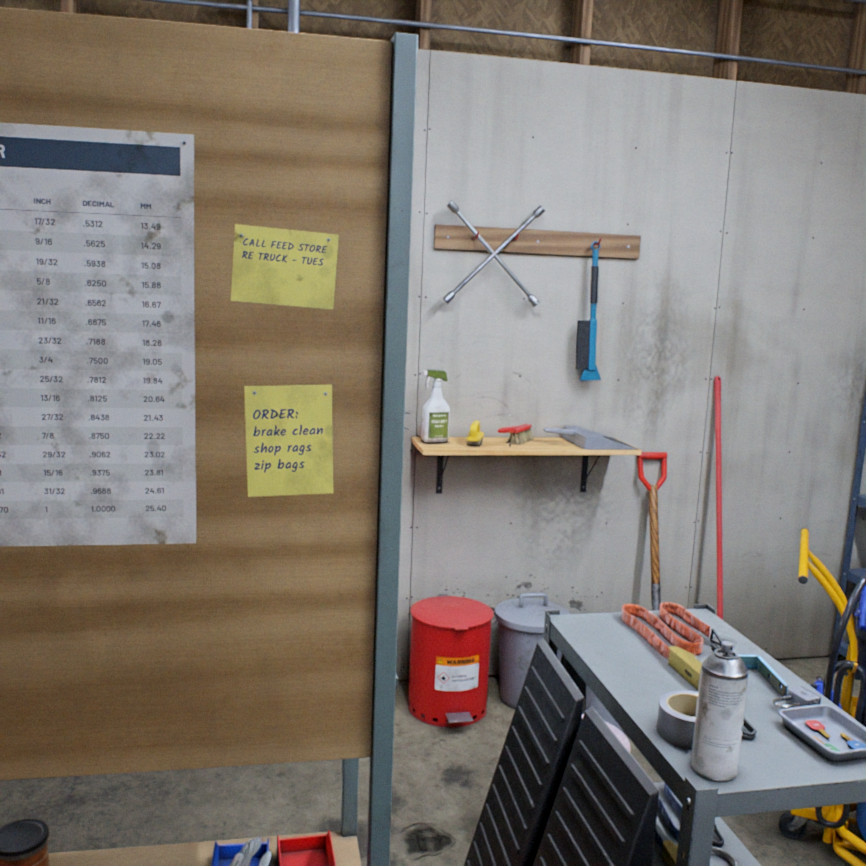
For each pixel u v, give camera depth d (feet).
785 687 4.770
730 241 11.116
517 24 10.500
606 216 10.733
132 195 3.897
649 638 5.479
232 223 4.006
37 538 4.084
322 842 6.160
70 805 8.365
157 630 4.278
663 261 10.985
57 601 4.157
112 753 4.345
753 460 11.750
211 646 4.347
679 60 10.973
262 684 4.436
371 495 4.370
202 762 4.448
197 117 3.894
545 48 10.617
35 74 3.732
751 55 11.147
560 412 11.076
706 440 11.556
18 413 3.967
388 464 4.318
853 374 11.820
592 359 10.800
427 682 10.178
